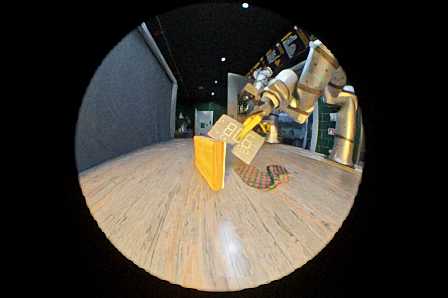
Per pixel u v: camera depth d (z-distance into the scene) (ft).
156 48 0.974
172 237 0.181
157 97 2.088
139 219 0.198
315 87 0.435
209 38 2.717
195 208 0.354
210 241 0.193
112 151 0.745
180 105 11.186
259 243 0.169
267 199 0.404
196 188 0.520
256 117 0.760
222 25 1.765
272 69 3.400
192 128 15.081
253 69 5.002
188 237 0.198
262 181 0.566
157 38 1.796
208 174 0.572
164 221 0.241
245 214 0.322
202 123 24.994
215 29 2.045
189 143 2.328
